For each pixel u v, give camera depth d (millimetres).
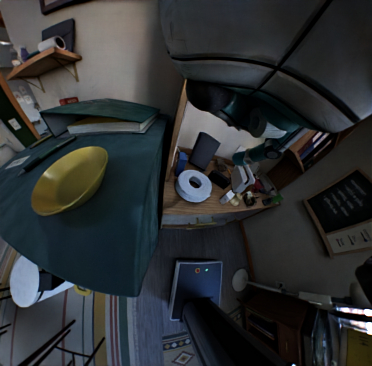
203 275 510
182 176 369
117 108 139
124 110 142
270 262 514
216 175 440
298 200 426
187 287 426
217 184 472
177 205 340
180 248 832
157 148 123
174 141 239
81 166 63
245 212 490
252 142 500
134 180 77
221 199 393
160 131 170
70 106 71
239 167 472
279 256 451
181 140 518
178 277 475
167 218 390
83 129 102
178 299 348
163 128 189
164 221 452
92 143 97
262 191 582
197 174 403
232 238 1021
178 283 440
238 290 516
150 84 234
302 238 303
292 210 473
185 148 556
